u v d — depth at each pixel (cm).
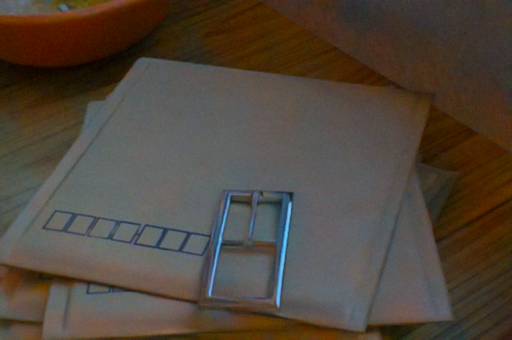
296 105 59.3
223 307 45.9
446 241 56.7
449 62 68.0
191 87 61.4
